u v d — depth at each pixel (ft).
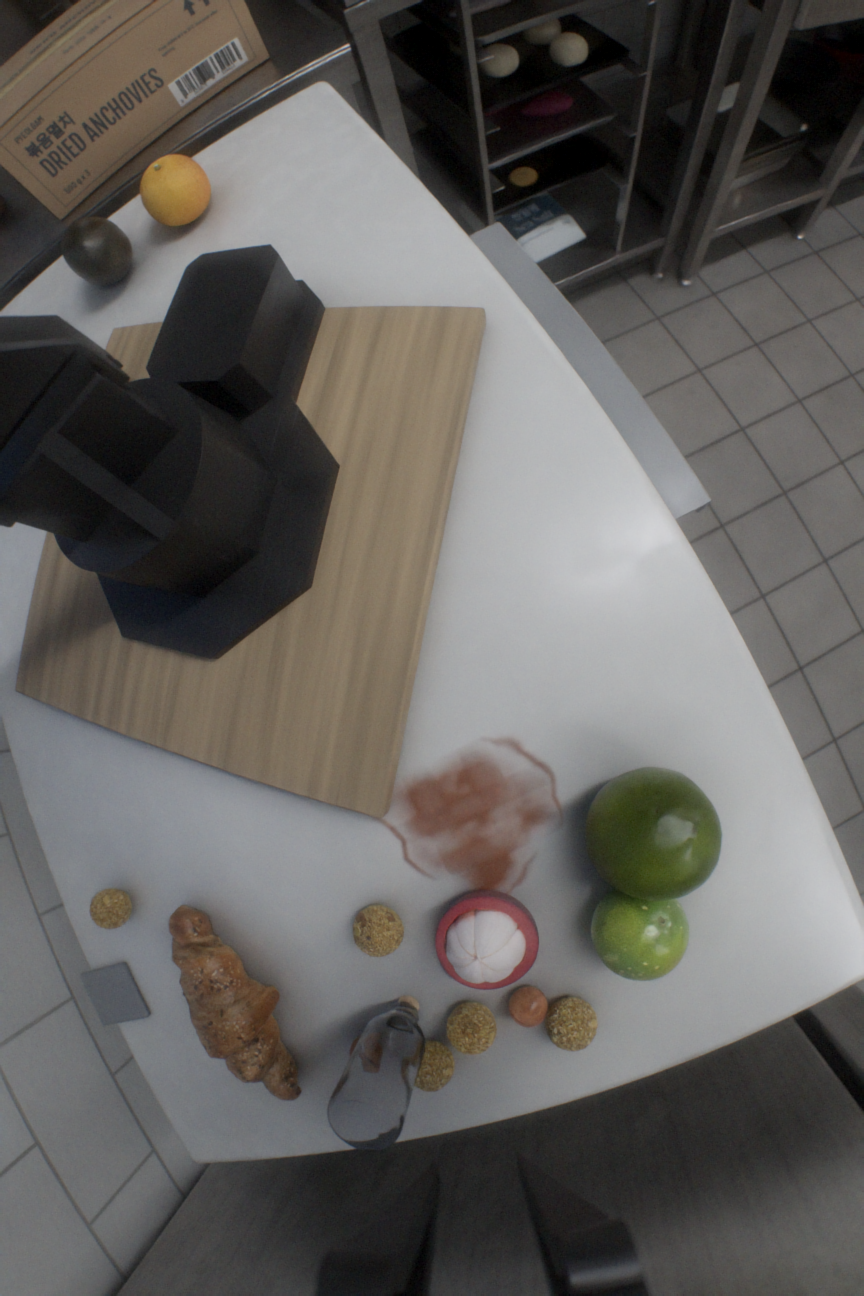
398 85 2.996
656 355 3.720
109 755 1.124
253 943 1.000
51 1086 1.077
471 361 0.971
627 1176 0.787
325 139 1.211
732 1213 0.607
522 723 0.936
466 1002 0.873
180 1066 1.009
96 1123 1.115
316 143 1.216
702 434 3.589
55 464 0.642
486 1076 0.869
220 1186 1.134
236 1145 0.958
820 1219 0.515
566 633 0.936
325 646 0.970
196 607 1.008
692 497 0.959
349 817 0.985
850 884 0.775
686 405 3.634
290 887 0.995
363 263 1.119
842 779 3.128
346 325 1.041
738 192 3.081
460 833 0.934
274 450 1.007
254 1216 0.986
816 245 3.495
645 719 0.890
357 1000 0.941
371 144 1.171
